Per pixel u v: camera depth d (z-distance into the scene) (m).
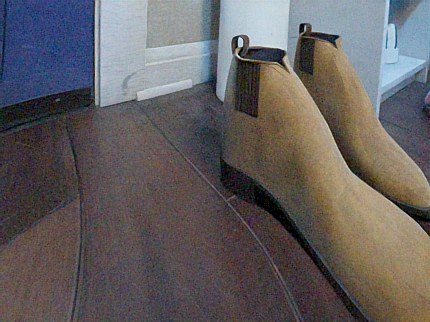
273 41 0.576
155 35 0.628
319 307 0.252
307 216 0.277
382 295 0.246
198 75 0.702
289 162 0.292
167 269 0.265
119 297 0.258
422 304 0.245
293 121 0.295
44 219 0.322
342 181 0.288
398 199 0.335
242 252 0.275
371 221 0.267
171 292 0.254
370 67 0.560
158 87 0.625
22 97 0.475
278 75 0.314
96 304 0.258
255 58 0.388
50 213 0.326
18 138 0.452
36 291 0.276
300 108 0.301
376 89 0.550
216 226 0.296
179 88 0.654
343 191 0.279
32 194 0.352
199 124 0.506
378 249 0.254
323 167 0.280
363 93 0.433
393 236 0.264
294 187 0.288
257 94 0.311
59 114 0.507
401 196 0.333
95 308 0.257
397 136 0.497
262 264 0.268
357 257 0.252
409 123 0.548
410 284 0.248
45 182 0.363
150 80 0.614
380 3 0.544
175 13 0.657
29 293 0.277
